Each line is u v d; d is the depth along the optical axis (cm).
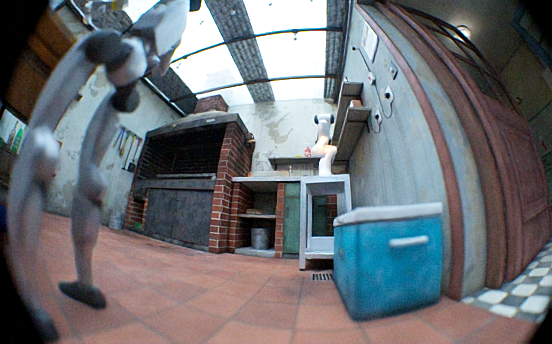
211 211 171.1
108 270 40.5
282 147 270.9
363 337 28.4
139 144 212.6
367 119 139.6
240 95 327.2
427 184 60.6
